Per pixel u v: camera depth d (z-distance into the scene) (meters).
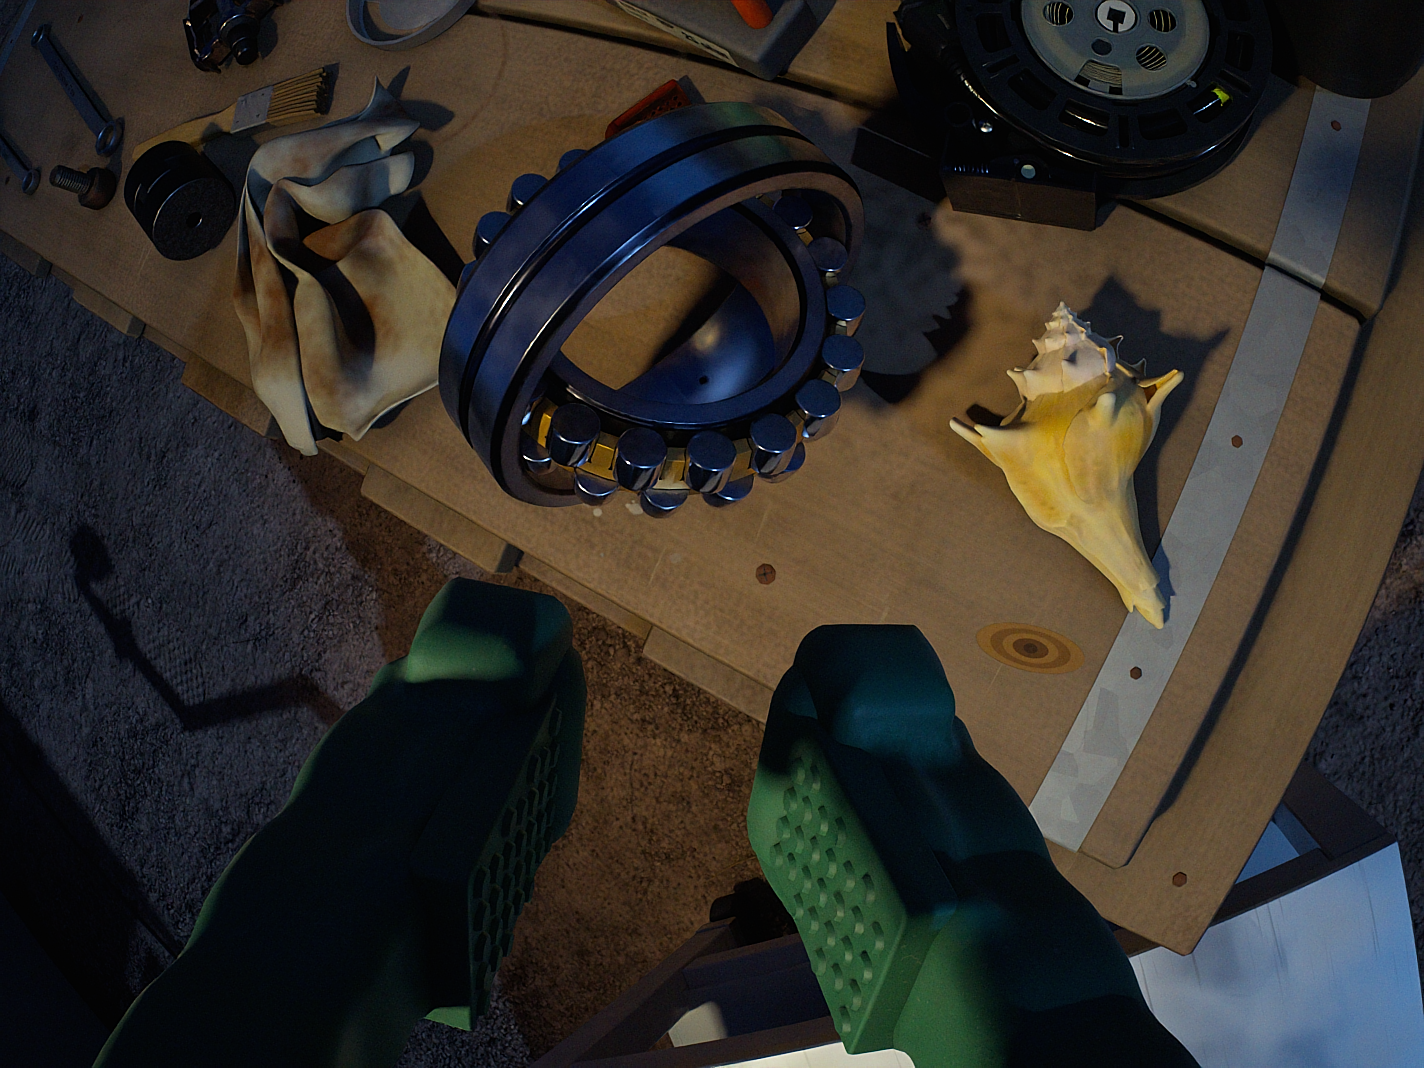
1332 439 0.346
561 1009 1.022
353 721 0.094
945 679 0.103
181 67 0.549
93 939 1.355
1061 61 0.305
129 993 1.319
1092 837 0.338
